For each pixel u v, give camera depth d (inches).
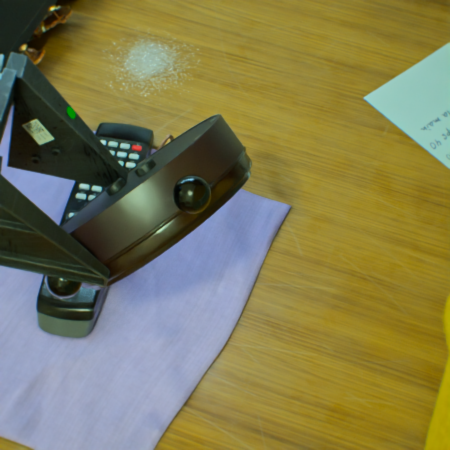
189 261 36.13
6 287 35.67
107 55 41.66
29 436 32.63
